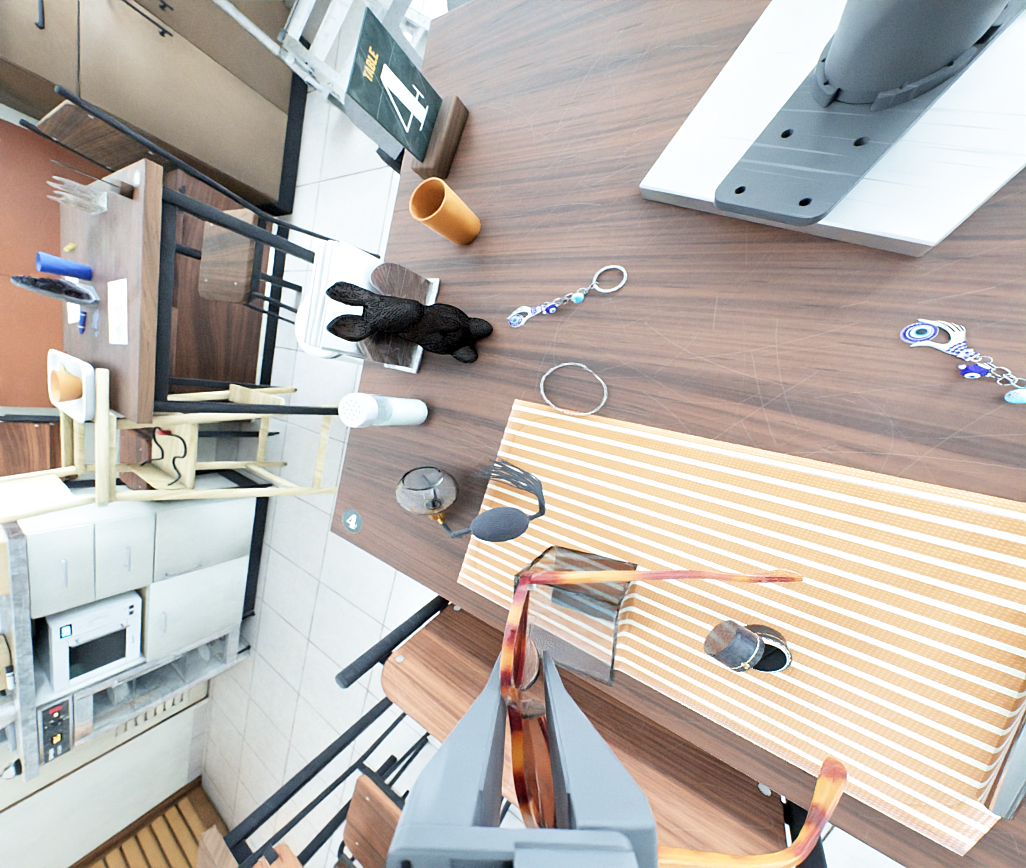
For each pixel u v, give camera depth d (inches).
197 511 67.09
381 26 10.53
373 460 17.63
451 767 4.08
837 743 9.13
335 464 67.36
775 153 8.15
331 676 73.16
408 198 15.27
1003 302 7.32
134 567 61.93
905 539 8.23
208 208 34.81
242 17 43.75
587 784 3.84
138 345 33.44
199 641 76.88
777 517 9.43
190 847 101.00
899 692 8.47
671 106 10.07
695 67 9.72
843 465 8.76
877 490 8.42
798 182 7.98
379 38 10.64
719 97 8.92
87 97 43.87
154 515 61.61
